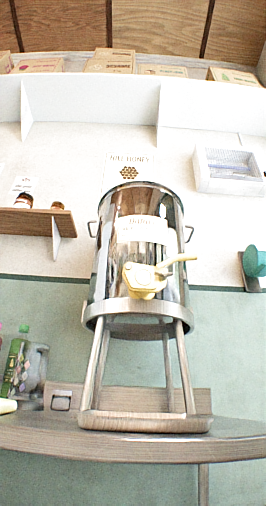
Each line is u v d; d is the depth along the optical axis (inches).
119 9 71.31
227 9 68.58
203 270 40.80
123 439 11.07
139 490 25.37
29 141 56.94
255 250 36.82
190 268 40.91
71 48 81.87
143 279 20.60
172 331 30.58
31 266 40.05
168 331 30.65
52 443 10.79
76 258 41.12
